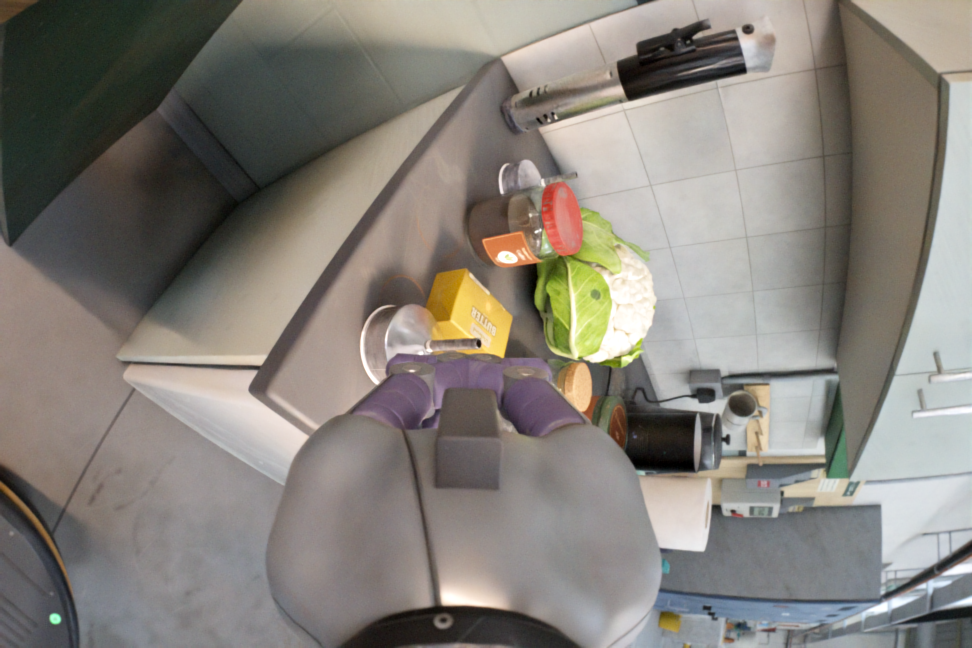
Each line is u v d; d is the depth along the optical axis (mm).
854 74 425
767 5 436
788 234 693
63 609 476
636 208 778
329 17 661
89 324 800
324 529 99
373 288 393
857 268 617
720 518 1782
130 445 849
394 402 159
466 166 531
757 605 1530
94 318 811
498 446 91
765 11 444
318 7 649
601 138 693
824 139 540
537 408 161
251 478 1109
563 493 104
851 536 1386
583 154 729
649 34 533
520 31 602
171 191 987
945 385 421
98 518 747
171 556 876
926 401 458
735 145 613
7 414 612
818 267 716
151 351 649
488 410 106
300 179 858
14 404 630
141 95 699
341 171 703
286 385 311
